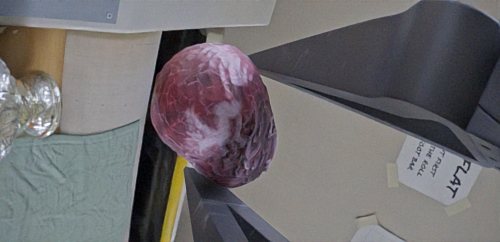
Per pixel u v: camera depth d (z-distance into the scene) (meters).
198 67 0.083
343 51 0.081
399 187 0.638
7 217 0.436
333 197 0.714
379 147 0.642
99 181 0.523
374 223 0.678
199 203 0.108
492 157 0.067
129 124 0.516
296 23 0.669
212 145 0.088
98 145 0.491
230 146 0.090
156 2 0.377
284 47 0.100
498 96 0.054
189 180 0.118
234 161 0.097
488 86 0.056
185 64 0.085
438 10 0.057
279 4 0.677
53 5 0.310
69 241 0.553
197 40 0.535
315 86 0.091
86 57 0.424
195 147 0.088
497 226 0.554
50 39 0.388
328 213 0.729
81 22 0.335
